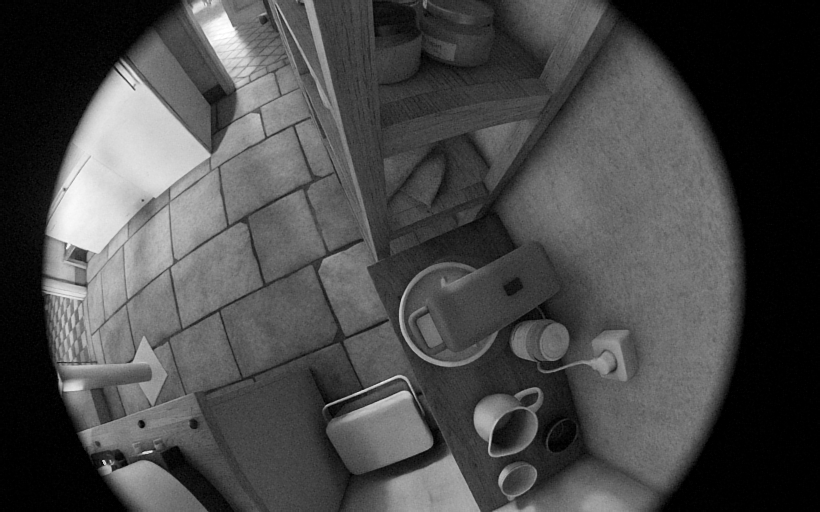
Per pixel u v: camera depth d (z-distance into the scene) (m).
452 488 0.709
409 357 0.581
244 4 1.646
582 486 0.410
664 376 0.243
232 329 1.348
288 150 1.521
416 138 0.272
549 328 0.450
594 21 0.118
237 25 1.911
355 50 0.132
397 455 0.933
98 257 1.440
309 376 1.271
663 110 0.132
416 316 0.413
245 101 1.622
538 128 0.325
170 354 1.318
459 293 0.396
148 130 0.934
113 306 1.366
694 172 0.129
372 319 1.358
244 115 1.596
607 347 0.347
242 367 1.315
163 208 1.487
